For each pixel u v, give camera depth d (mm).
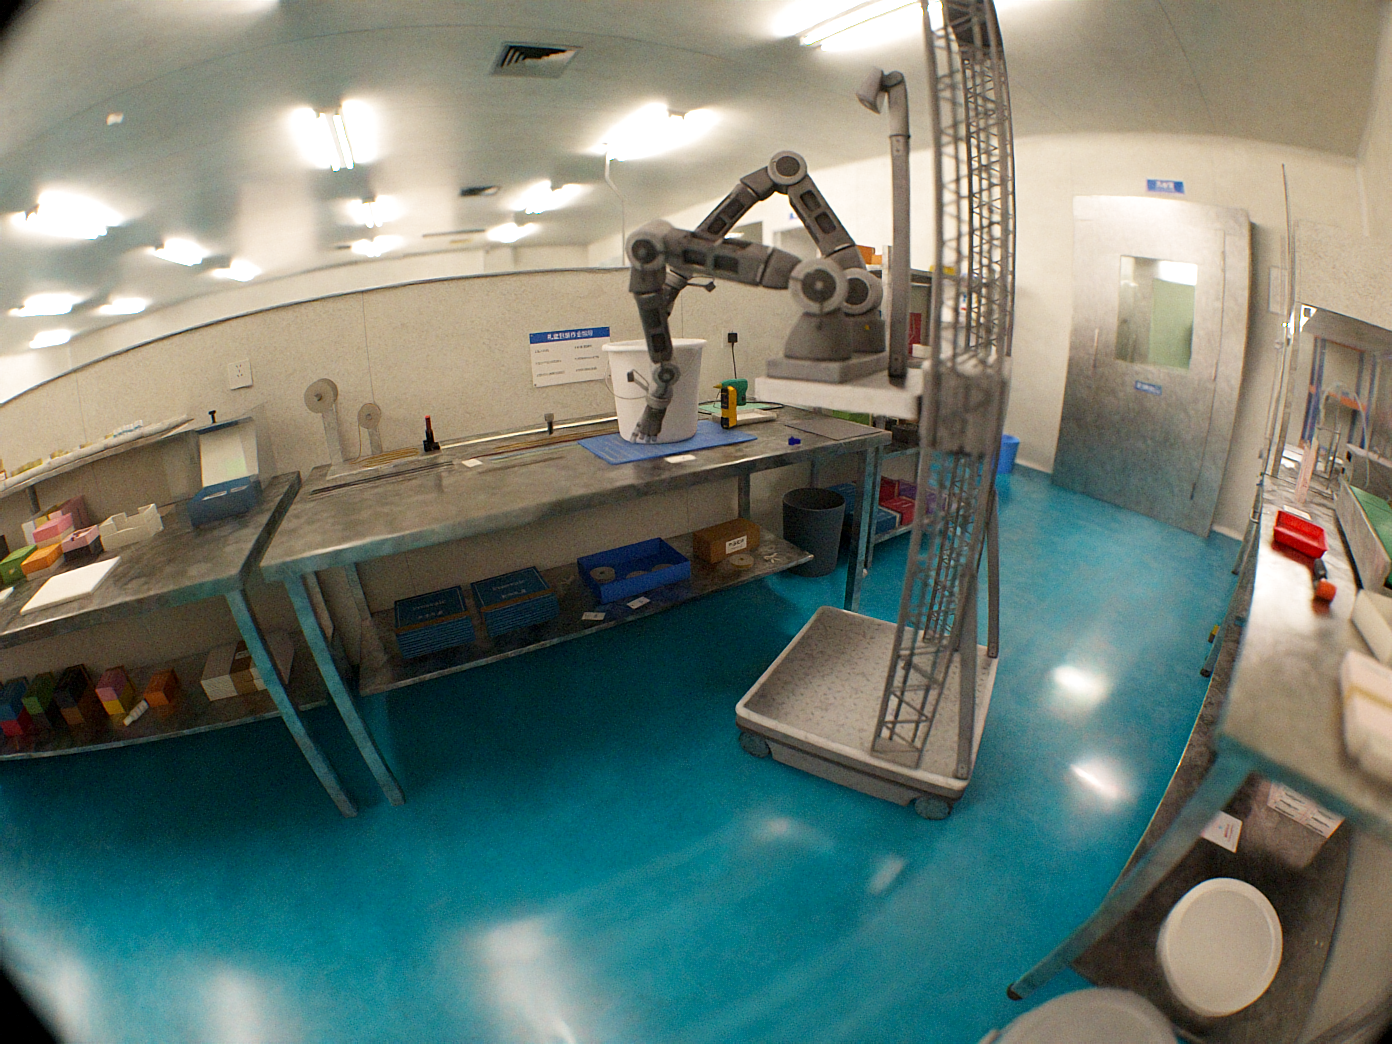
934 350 784
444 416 1596
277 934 610
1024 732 1322
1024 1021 362
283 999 462
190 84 1035
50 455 688
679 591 1779
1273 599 517
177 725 886
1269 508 865
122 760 836
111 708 799
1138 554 2324
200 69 980
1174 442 2534
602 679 1659
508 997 656
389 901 808
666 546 1987
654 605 1696
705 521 2319
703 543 1974
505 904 872
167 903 508
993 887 869
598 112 3163
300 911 696
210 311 6728
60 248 1496
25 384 3181
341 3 1096
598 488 1131
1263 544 691
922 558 908
